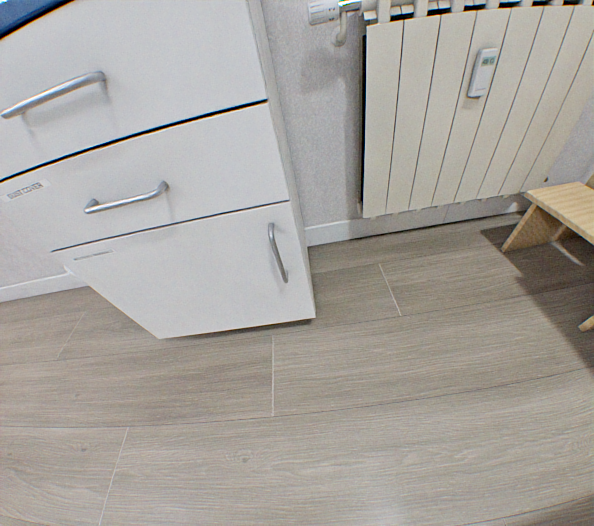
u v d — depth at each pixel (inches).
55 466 21.73
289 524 16.73
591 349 20.65
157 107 10.52
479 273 29.29
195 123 11.19
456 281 29.13
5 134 10.45
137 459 21.43
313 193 32.26
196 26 8.55
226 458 20.53
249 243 17.16
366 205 29.72
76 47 8.51
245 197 14.40
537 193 24.52
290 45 20.58
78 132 10.90
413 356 23.92
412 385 22.07
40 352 33.07
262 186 13.94
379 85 20.27
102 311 36.89
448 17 16.78
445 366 22.65
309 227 36.14
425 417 20.07
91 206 13.26
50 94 8.54
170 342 30.45
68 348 32.69
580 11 15.86
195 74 9.74
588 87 20.19
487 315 25.33
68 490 20.07
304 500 17.63
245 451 20.70
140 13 8.05
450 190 28.71
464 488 16.29
